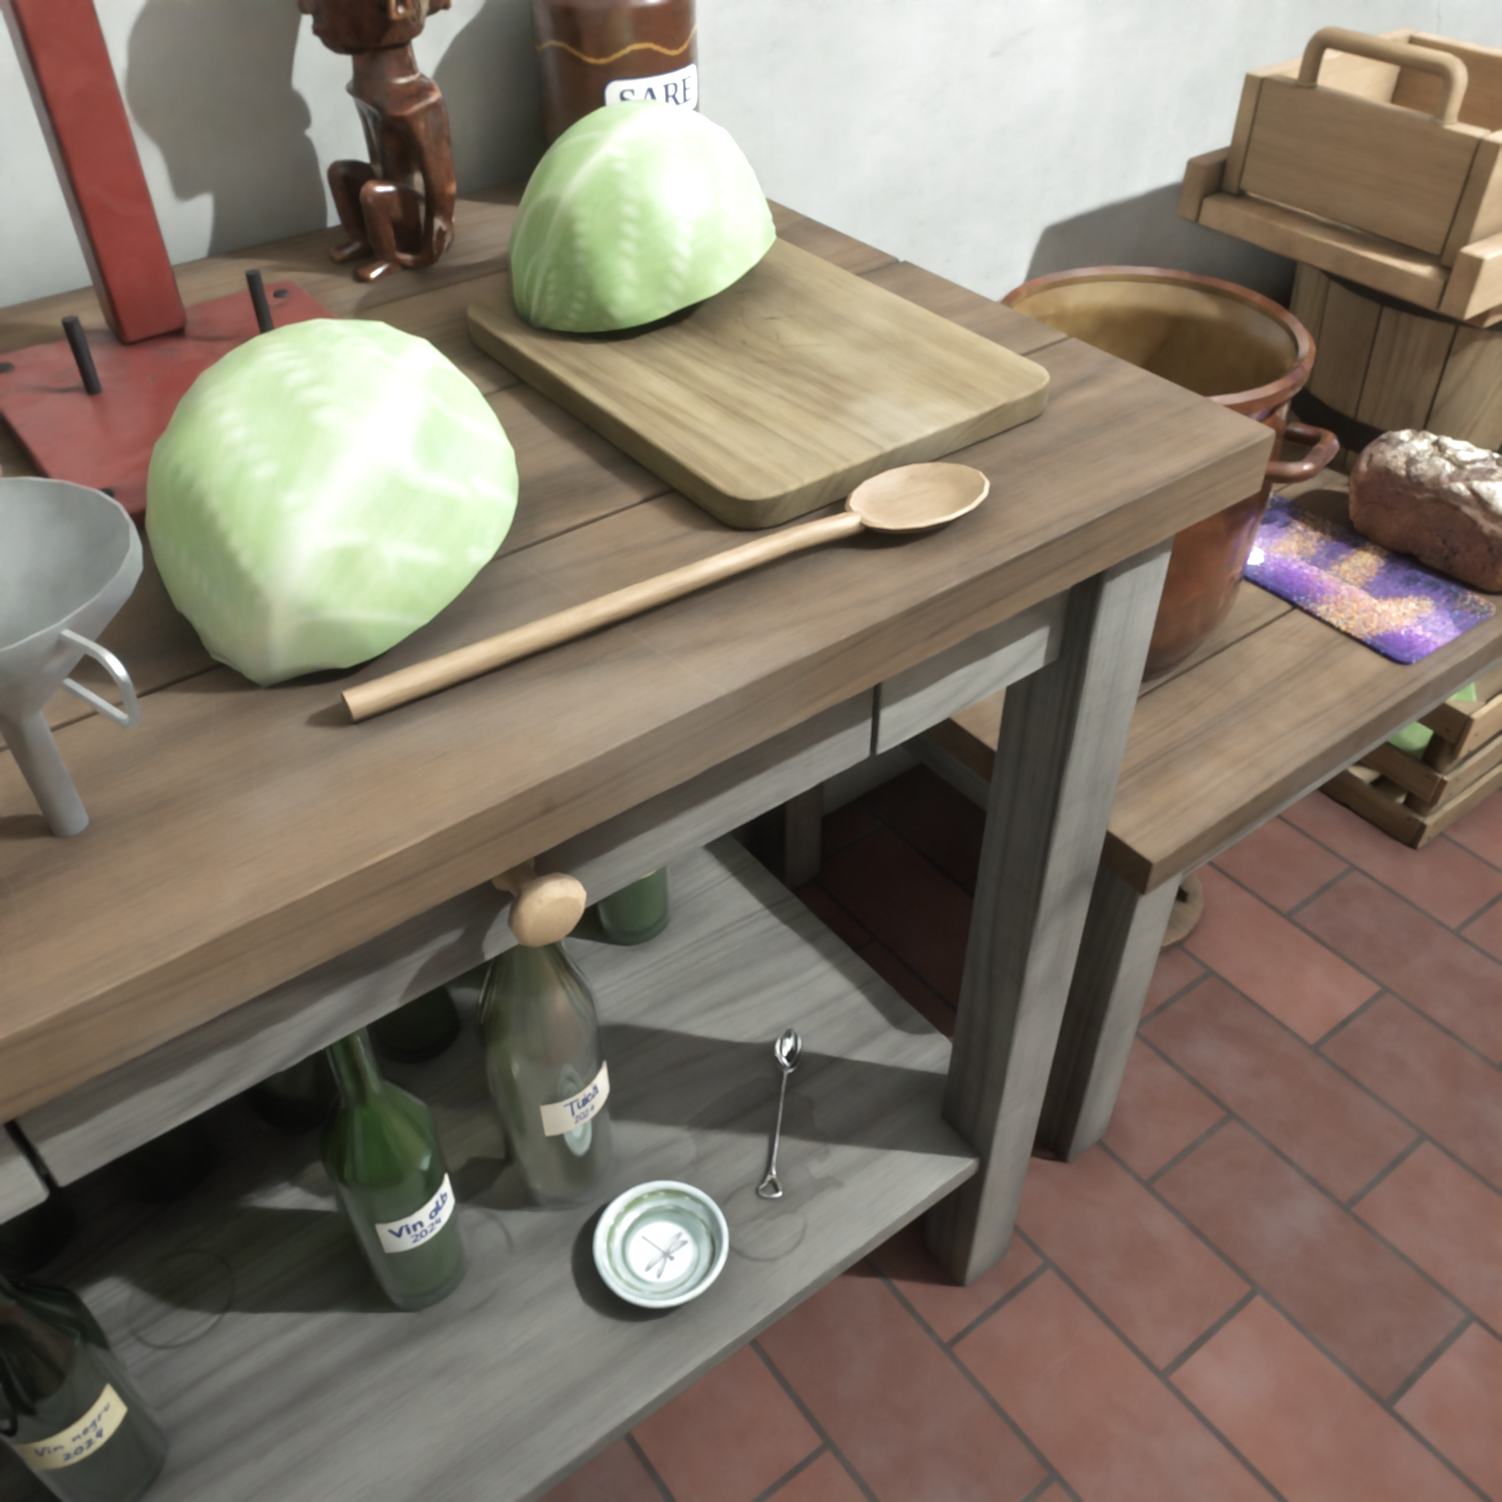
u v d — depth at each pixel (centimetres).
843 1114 107.6
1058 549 60.7
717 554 56.6
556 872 53.9
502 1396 91.4
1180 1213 122.8
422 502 51.2
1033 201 127.5
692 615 55.7
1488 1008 139.7
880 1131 106.5
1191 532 97.1
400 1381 92.2
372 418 50.1
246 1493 87.0
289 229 87.2
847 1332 114.9
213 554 49.4
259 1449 89.0
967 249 125.6
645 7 81.3
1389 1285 117.6
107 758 49.4
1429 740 149.8
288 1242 99.8
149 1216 101.4
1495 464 116.0
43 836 46.4
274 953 45.0
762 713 54.0
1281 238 112.2
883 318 72.6
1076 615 71.4
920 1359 113.1
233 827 46.7
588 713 51.1
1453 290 102.6
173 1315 95.7
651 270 68.7
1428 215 103.8
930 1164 104.2
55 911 43.9
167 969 42.6
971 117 117.3
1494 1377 111.6
